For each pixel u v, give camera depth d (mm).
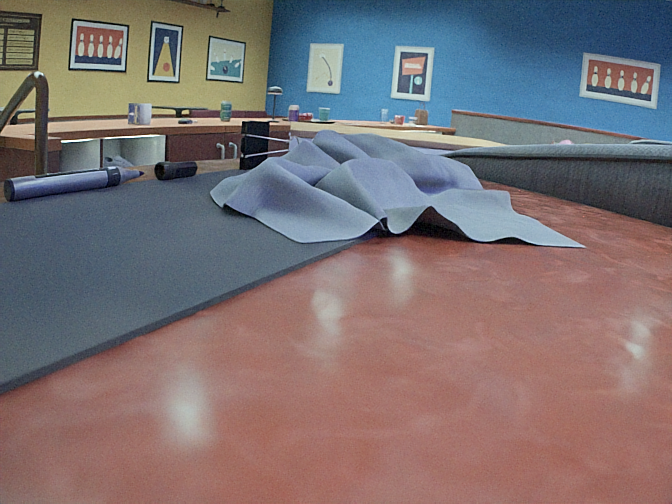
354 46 8402
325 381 148
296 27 8832
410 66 8021
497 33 7274
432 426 129
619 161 520
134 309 176
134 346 156
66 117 5822
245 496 99
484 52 7433
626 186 510
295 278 233
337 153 431
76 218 293
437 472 111
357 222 301
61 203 329
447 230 355
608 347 183
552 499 102
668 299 244
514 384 153
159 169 447
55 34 5364
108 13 5965
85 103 6035
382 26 8100
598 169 540
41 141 1383
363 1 8156
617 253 335
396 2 7901
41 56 5280
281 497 100
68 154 2118
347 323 190
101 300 181
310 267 251
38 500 87
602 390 150
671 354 178
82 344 147
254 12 8554
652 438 123
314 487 104
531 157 619
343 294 219
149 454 108
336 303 208
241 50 8493
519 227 372
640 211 498
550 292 242
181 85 7477
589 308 224
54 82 5543
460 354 172
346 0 8290
